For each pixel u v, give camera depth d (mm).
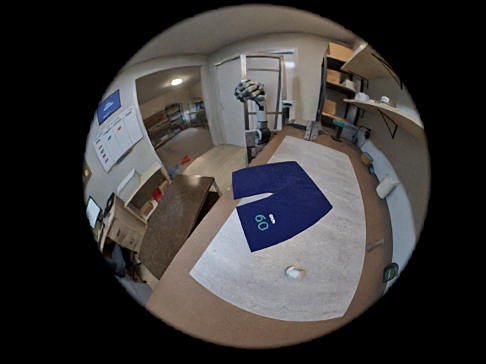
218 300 91
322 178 343
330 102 738
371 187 287
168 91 2318
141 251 324
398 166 149
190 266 146
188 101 3885
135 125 589
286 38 409
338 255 149
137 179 735
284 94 826
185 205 773
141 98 1117
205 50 666
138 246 486
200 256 172
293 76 954
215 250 187
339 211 240
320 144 555
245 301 97
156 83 985
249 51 755
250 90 230
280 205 273
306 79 869
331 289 84
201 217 976
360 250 132
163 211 698
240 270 156
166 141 3526
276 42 522
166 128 3493
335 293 69
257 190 311
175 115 3634
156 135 3111
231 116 1899
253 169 385
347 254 141
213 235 216
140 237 569
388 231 114
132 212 621
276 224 234
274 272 151
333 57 276
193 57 692
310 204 268
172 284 87
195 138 3086
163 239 505
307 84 920
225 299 96
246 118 964
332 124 1136
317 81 814
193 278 124
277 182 333
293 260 167
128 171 678
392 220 130
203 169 1815
